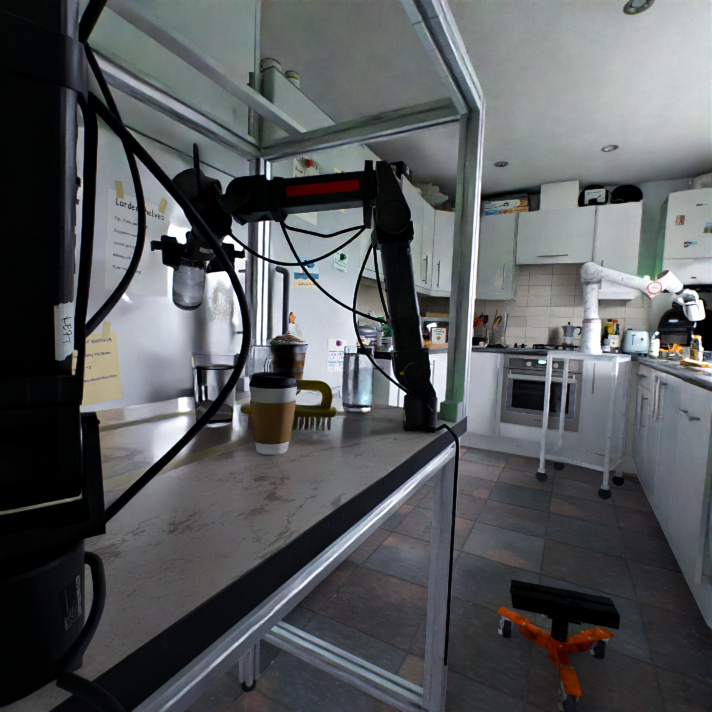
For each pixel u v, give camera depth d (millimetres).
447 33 592
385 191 666
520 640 1381
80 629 214
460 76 689
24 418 189
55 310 184
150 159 224
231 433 654
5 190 160
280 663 1249
